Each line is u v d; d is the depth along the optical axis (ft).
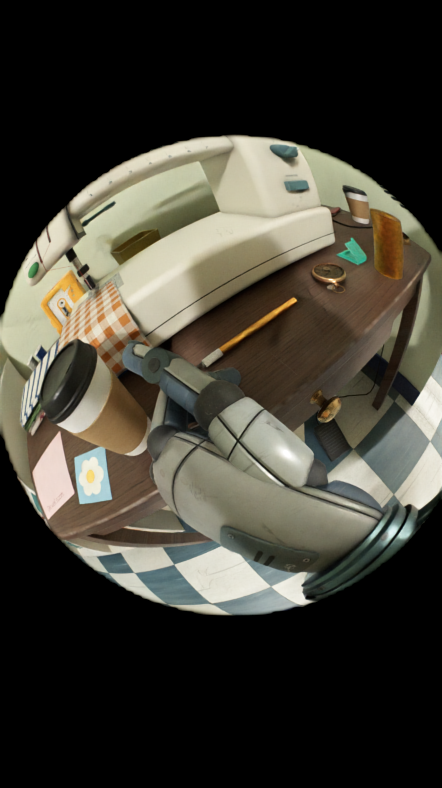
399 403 2.674
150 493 0.548
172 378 0.319
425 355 1.934
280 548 0.194
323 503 0.204
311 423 2.988
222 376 0.469
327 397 0.939
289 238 0.821
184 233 0.936
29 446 0.830
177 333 0.889
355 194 0.930
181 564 2.194
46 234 0.318
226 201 0.894
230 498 0.225
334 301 0.760
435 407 2.346
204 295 0.805
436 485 1.612
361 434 2.664
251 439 0.250
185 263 0.697
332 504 0.202
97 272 1.398
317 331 0.704
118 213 1.160
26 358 1.300
